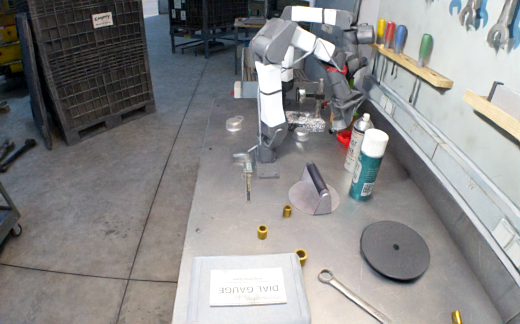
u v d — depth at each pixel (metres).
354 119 1.094
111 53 2.628
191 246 0.637
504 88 0.460
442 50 0.701
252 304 0.454
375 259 0.583
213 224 0.699
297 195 0.797
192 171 2.348
